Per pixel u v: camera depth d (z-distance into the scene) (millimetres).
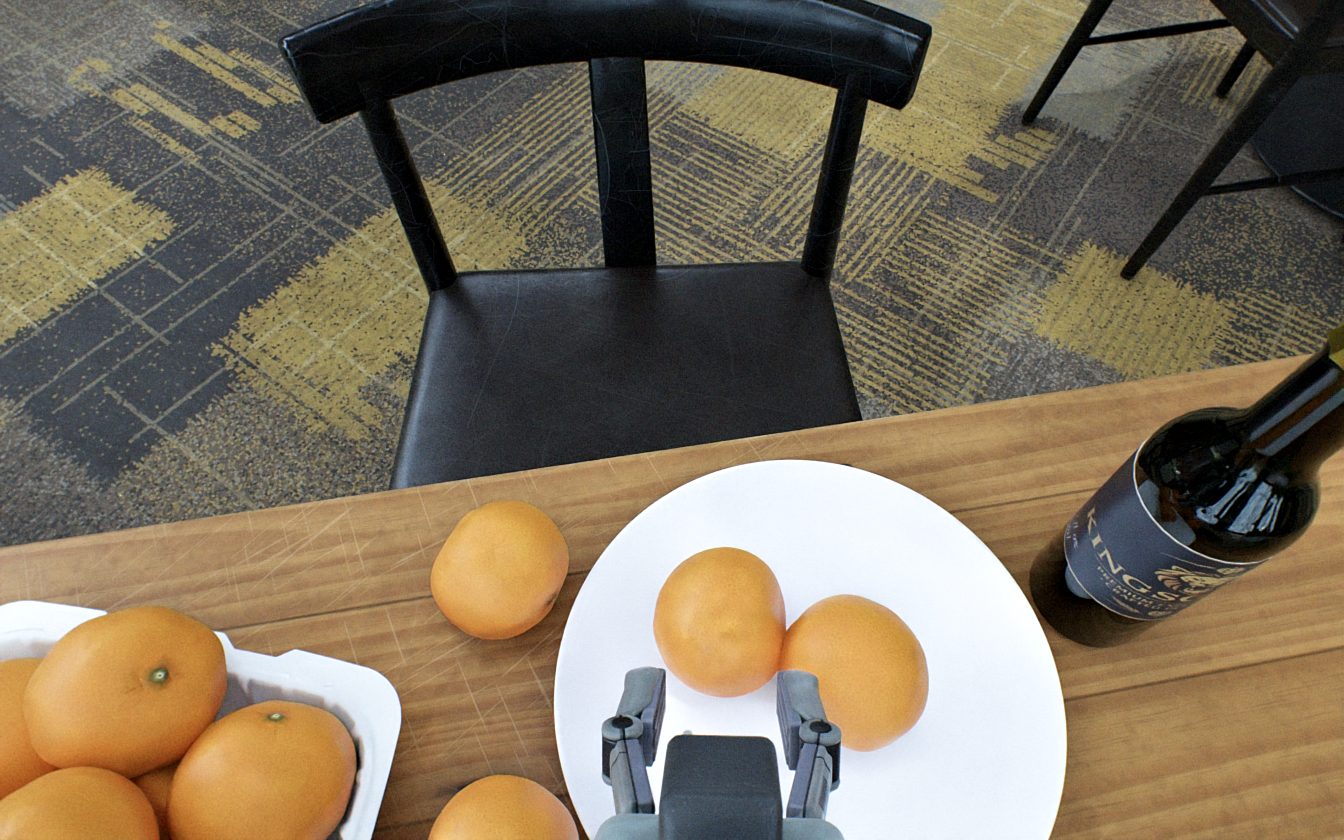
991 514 402
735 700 346
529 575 329
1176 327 1400
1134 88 1746
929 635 362
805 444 422
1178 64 1792
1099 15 1459
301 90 623
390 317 1395
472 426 744
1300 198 1571
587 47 691
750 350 793
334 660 330
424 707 351
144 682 278
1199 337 1389
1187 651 367
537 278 842
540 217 1525
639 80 715
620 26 679
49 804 238
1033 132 1667
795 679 263
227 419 1284
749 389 769
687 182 1579
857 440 424
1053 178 1595
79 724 268
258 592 377
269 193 1552
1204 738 347
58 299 1409
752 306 823
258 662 330
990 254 1486
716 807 150
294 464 1242
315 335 1373
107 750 271
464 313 815
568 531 395
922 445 422
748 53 685
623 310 818
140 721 274
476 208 1536
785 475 396
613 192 796
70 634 284
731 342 798
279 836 274
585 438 738
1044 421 431
